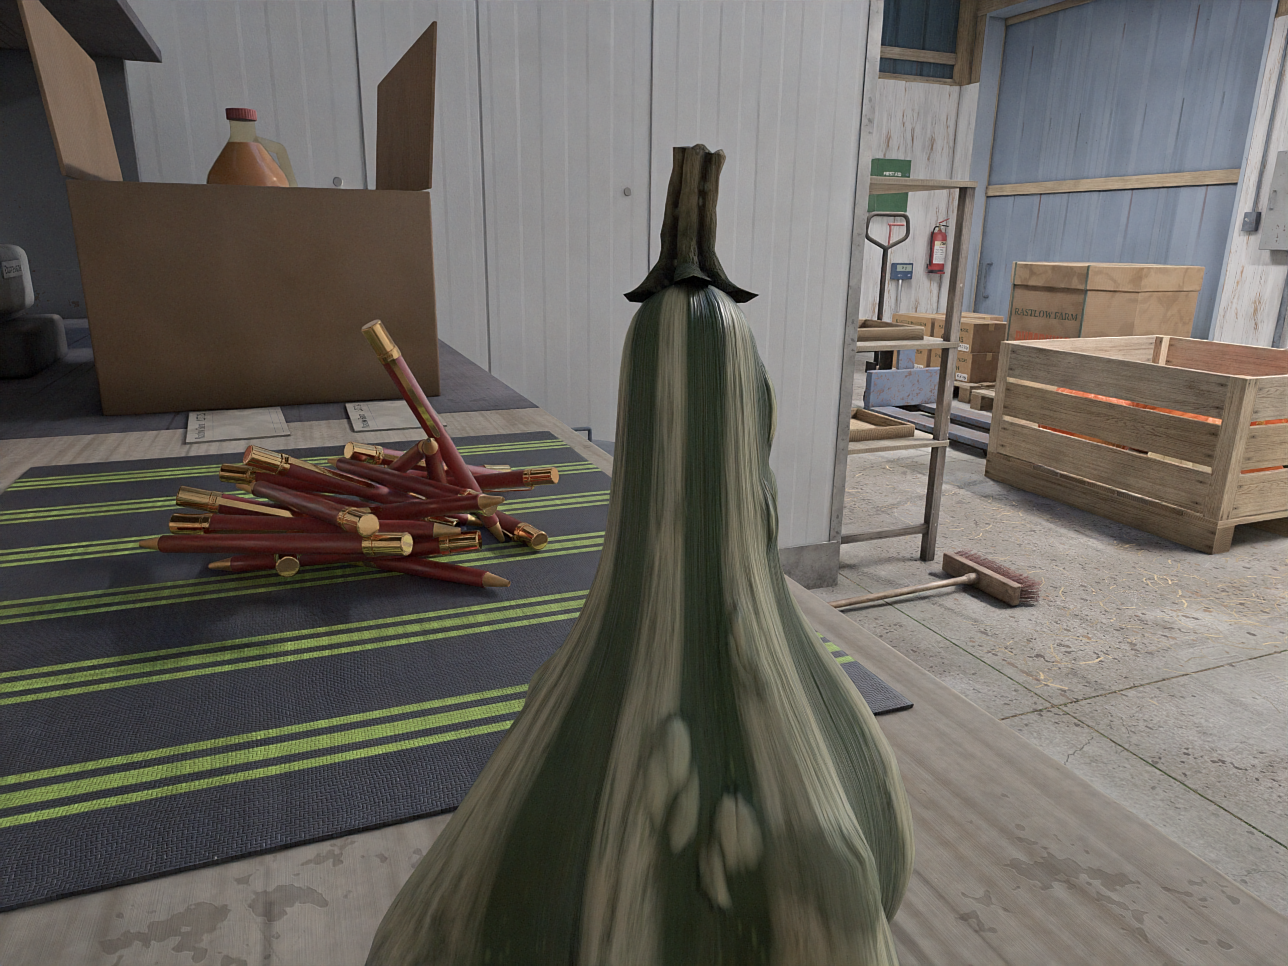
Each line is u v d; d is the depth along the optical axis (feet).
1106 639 7.727
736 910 0.443
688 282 0.559
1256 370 12.342
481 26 6.284
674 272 0.536
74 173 2.458
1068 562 9.584
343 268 2.678
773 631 0.485
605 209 6.970
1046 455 11.953
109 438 2.253
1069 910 0.700
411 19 6.105
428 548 1.331
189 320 2.545
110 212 2.400
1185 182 20.666
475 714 0.966
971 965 0.645
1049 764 0.896
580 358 7.217
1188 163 20.650
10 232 5.092
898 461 13.895
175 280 2.505
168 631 1.157
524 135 6.591
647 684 0.465
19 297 3.333
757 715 0.462
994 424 12.802
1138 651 7.499
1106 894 0.718
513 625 1.188
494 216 6.663
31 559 1.403
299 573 1.360
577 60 6.593
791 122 7.373
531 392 7.135
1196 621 8.122
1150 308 15.220
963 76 26.242
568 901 0.464
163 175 5.797
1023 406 12.256
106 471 1.924
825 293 7.930
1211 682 6.990
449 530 1.322
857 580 8.996
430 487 1.422
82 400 2.754
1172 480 10.242
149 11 5.541
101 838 0.761
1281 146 18.038
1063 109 23.781
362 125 6.159
